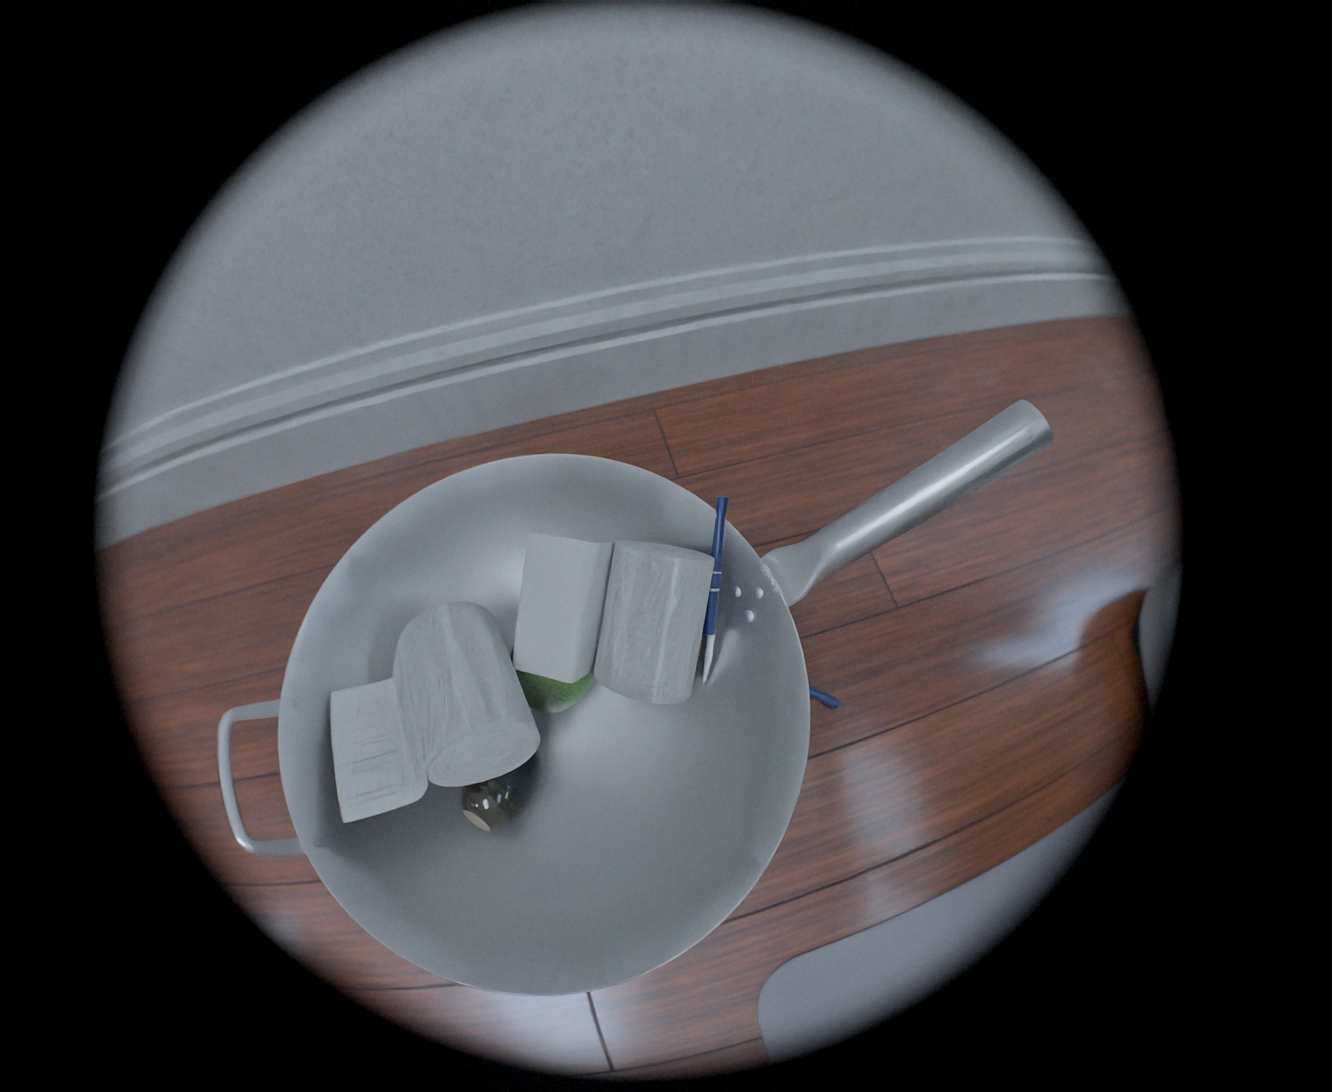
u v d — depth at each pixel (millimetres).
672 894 276
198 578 449
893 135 338
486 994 299
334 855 269
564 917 280
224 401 388
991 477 262
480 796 307
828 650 405
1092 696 374
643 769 356
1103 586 418
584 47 247
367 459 503
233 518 480
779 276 441
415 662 302
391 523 364
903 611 417
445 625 314
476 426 507
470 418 494
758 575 338
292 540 465
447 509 384
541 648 327
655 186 344
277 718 388
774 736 307
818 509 464
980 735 368
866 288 476
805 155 345
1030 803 341
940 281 488
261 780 365
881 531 286
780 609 324
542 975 240
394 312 379
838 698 387
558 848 325
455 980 230
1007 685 384
